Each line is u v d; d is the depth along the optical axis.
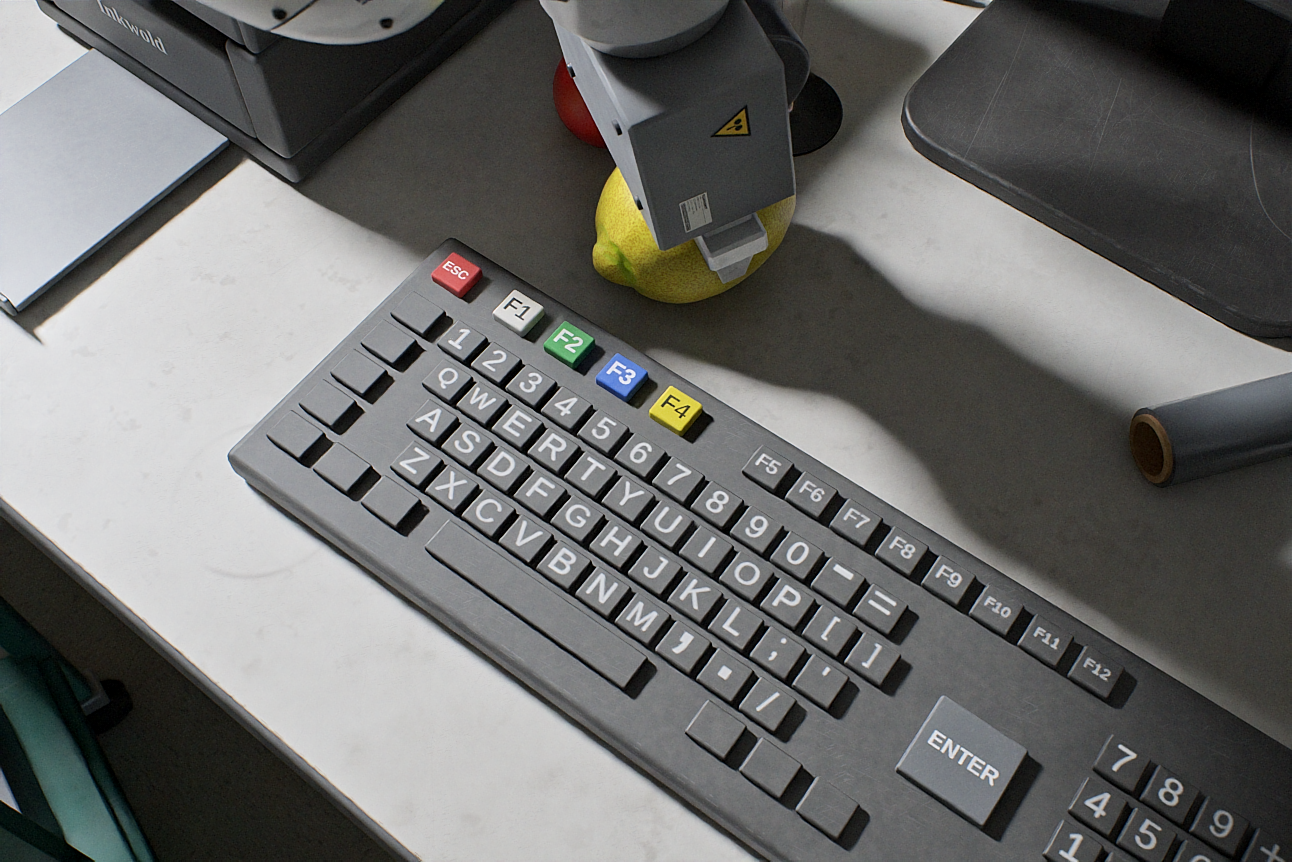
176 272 0.616
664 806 0.493
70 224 0.618
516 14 0.702
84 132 0.647
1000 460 0.567
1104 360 0.593
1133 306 0.608
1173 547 0.547
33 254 0.609
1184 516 0.554
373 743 0.504
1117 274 0.617
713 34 0.461
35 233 0.616
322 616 0.530
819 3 0.707
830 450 0.569
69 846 0.902
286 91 0.591
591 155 0.653
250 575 0.539
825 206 0.637
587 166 0.649
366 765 0.500
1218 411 0.540
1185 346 0.597
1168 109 0.654
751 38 0.457
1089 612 0.532
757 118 0.469
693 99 0.450
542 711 0.511
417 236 0.627
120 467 0.564
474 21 0.676
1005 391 0.585
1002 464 0.566
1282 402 0.542
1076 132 0.646
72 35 0.693
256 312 0.604
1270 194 0.627
